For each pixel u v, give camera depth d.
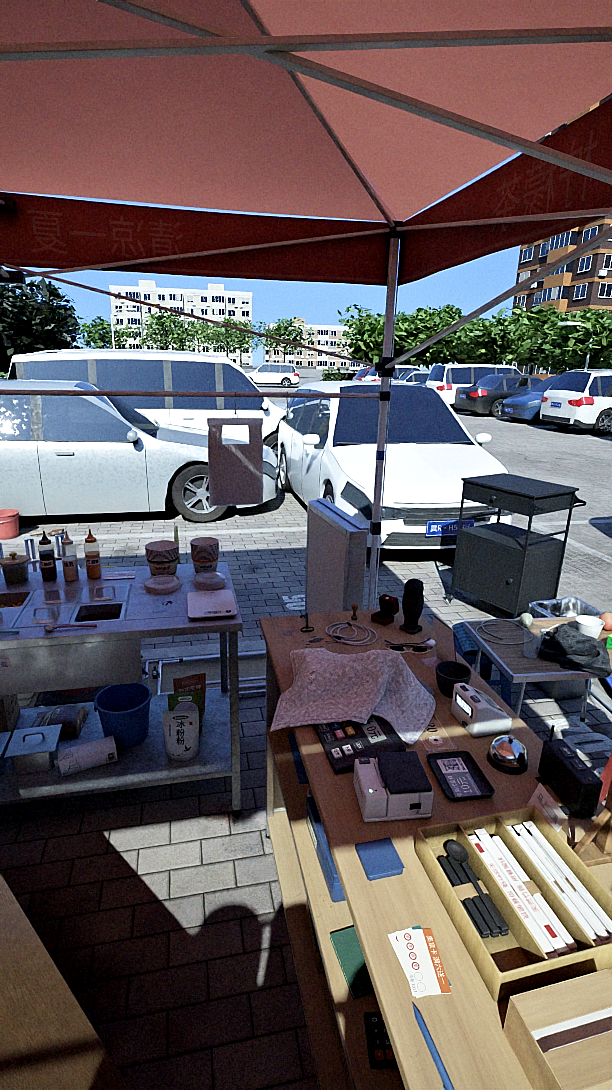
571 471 9.685
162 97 1.539
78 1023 1.103
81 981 1.593
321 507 2.214
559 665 2.263
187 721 2.150
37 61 1.406
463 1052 0.685
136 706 2.355
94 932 1.730
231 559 5.016
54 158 1.733
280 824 2.024
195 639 3.562
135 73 1.460
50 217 1.984
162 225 2.063
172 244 2.091
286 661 1.573
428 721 1.313
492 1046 0.692
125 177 1.845
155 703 2.517
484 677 3.177
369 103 1.478
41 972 1.193
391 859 0.931
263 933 1.738
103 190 1.926
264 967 1.640
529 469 9.789
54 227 1.996
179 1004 1.541
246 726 2.723
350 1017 1.075
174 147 1.721
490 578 3.812
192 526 5.989
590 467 10.121
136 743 2.233
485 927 0.817
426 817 1.032
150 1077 1.383
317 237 2.149
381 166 1.813
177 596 2.088
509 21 1.019
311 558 2.329
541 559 3.682
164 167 1.807
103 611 2.018
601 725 2.789
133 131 1.638
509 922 0.828
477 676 1.517
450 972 0.775
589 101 1.189
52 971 1.196
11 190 1.922
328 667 1.353
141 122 1.609
